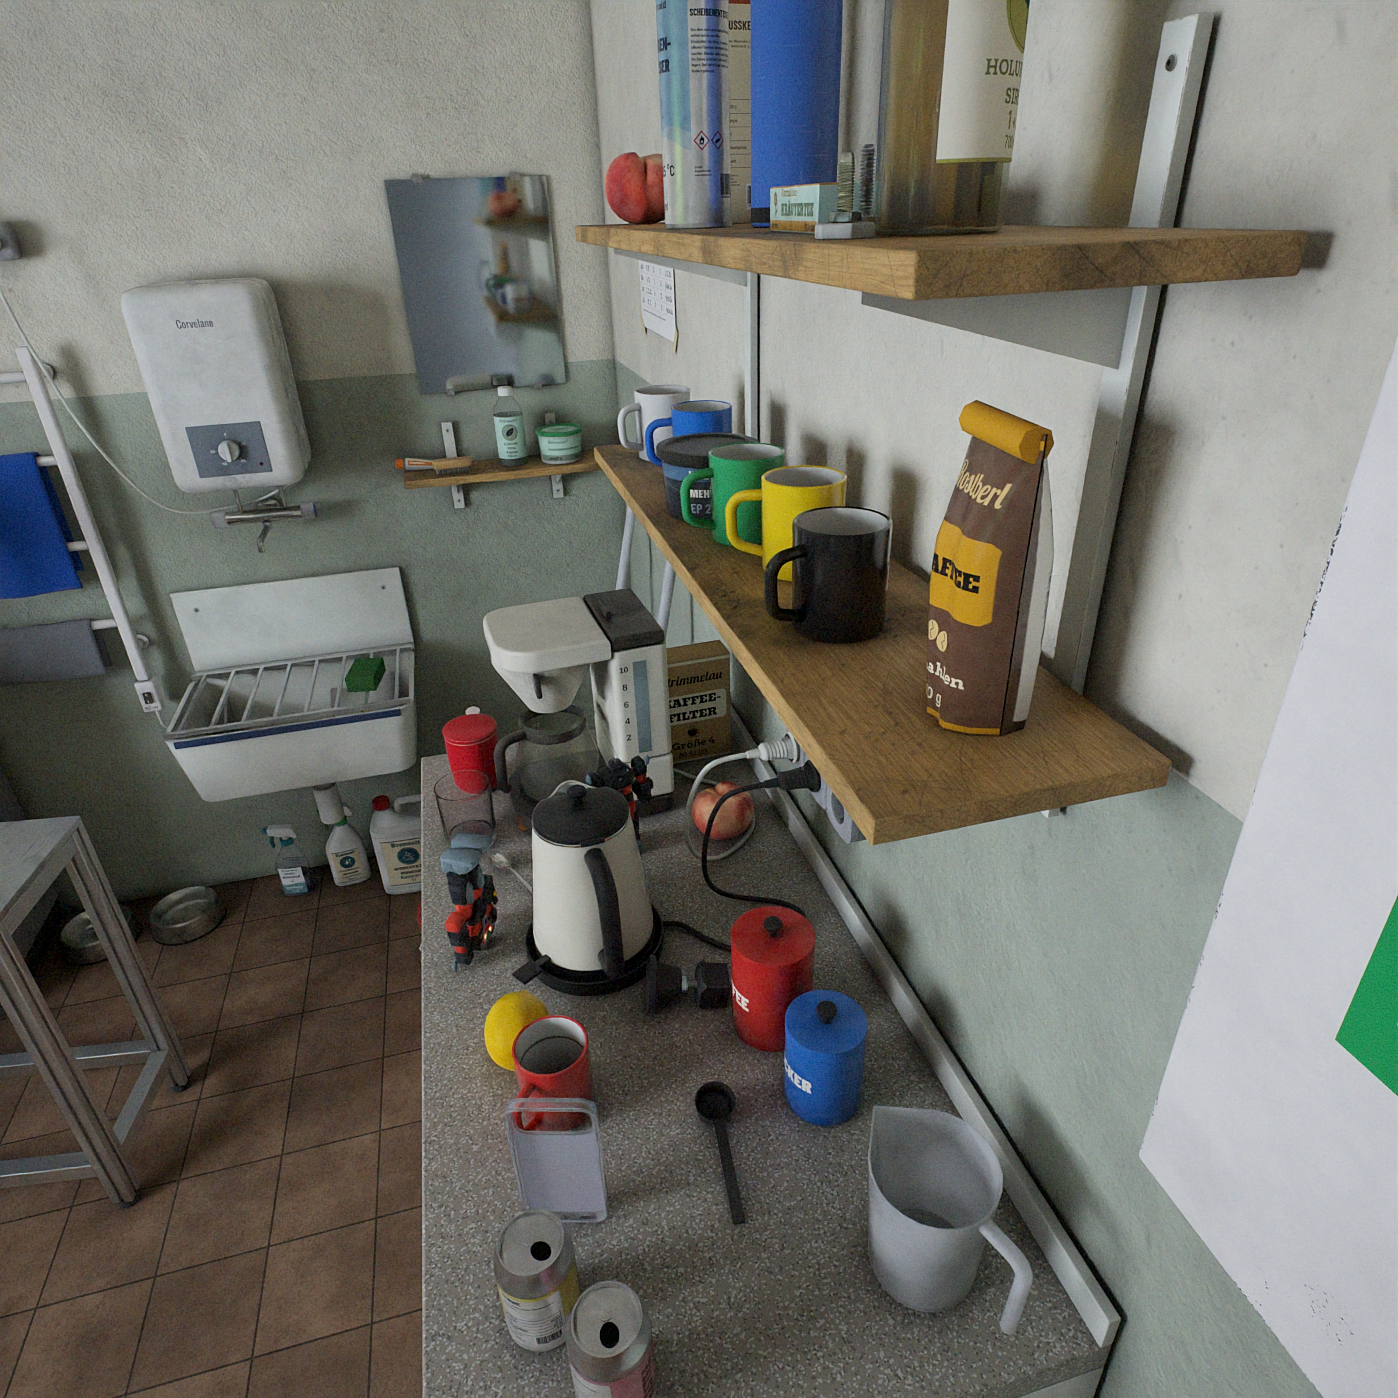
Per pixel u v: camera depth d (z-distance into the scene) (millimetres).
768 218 793
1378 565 293
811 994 970
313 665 2415
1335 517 461
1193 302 526
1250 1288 400
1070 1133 793
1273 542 499
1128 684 632
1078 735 605
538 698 1284
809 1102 944
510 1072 1029
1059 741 600
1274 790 346
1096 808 688
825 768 596
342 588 2386
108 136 1861
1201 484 542
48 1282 1701
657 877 1320
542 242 2148
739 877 1314
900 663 707
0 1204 1840
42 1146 1953
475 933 1167
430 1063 1044
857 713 641
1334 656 313
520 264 2157
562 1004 1115
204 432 1933
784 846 1373
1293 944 349
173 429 1917
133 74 1827
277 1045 2172
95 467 2127
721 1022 1082
